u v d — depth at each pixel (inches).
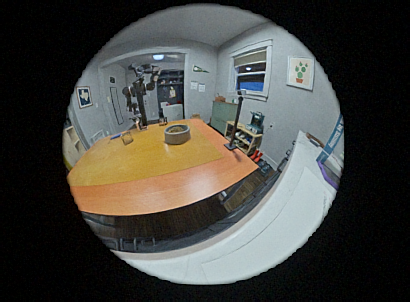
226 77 66.15
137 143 17.22
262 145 52.46
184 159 13.85
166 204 7.05
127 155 12.91
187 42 41.17
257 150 50.12
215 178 10.85
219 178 10.85
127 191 6.89
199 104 94.56
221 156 15.02
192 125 29.06
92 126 26.39
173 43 37.35
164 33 22.92
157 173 10.64
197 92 84.38
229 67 55.88
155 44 30.76
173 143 17.41
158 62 81.08
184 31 25.68
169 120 89.79
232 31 22.95
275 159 42.85
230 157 14.90
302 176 2.18
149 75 89.49
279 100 31.49
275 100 34.01
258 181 37.42
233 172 11.79
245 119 63.12
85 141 19.46
